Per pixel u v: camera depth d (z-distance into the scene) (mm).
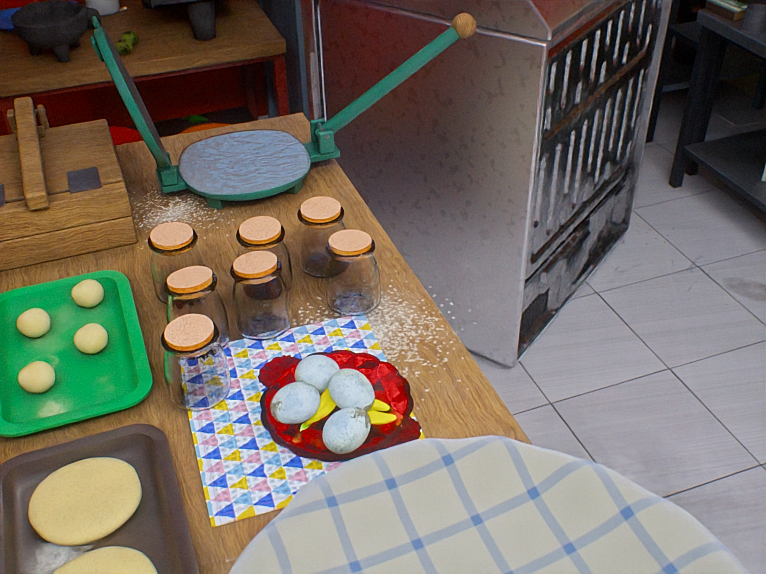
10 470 856
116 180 1172
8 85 2329
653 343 2318
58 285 1095
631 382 2201
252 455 886
